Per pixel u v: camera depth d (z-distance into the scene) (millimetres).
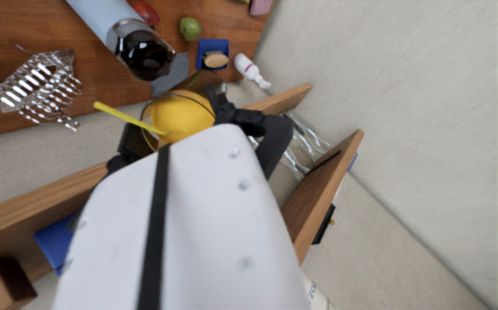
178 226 60
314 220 345
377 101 696
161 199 64
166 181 72
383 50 615
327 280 536
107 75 465
